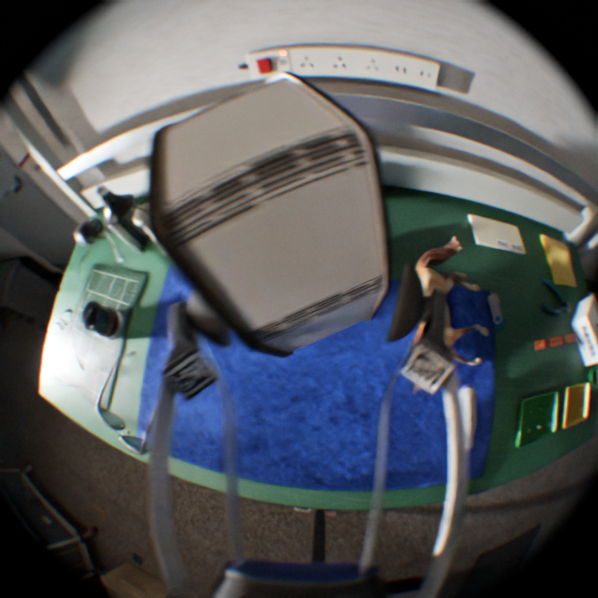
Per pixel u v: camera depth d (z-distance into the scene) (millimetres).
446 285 318
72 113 273
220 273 92
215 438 315
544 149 247
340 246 99
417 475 263
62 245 917
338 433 304
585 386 227
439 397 301
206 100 341
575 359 262
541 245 365
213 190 74
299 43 230
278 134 75
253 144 76
